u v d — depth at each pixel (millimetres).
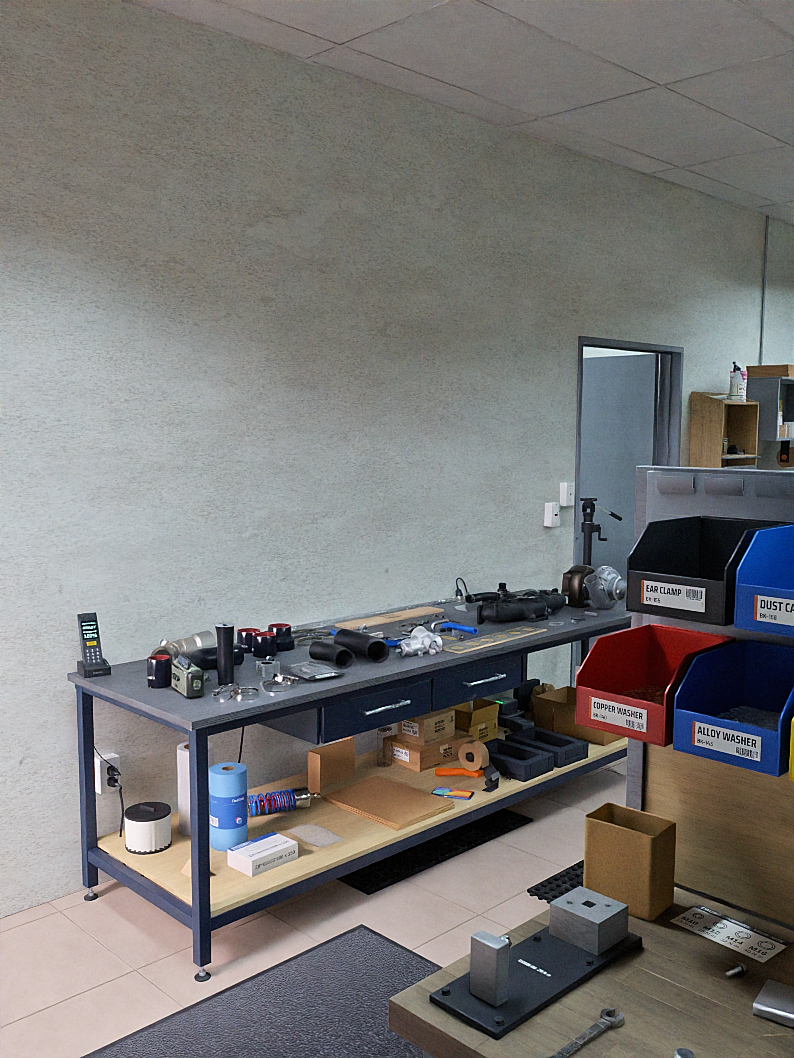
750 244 6425
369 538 4245
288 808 3637
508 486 4880
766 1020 1187
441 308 4441
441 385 4483
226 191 3599
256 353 3751
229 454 3702
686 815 1516
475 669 3613
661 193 5633
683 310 5906
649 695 1431
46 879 3324
